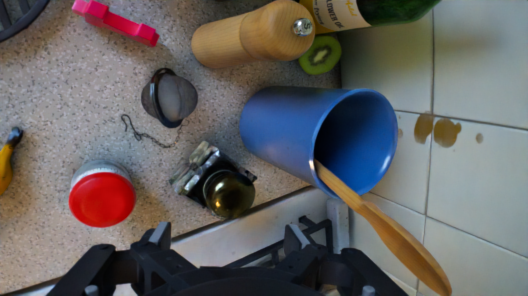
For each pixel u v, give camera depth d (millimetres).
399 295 111
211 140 378
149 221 361
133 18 304
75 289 101
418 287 431
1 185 254
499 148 286
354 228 532
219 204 299
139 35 265
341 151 373
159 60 327
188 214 385
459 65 300
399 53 360
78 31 281
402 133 388
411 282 441
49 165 293
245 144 391
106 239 338
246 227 444
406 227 425
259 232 459
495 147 290
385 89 394
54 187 300
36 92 274
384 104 298
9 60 256
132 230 352
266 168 430
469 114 306
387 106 299
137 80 320
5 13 233
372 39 389
